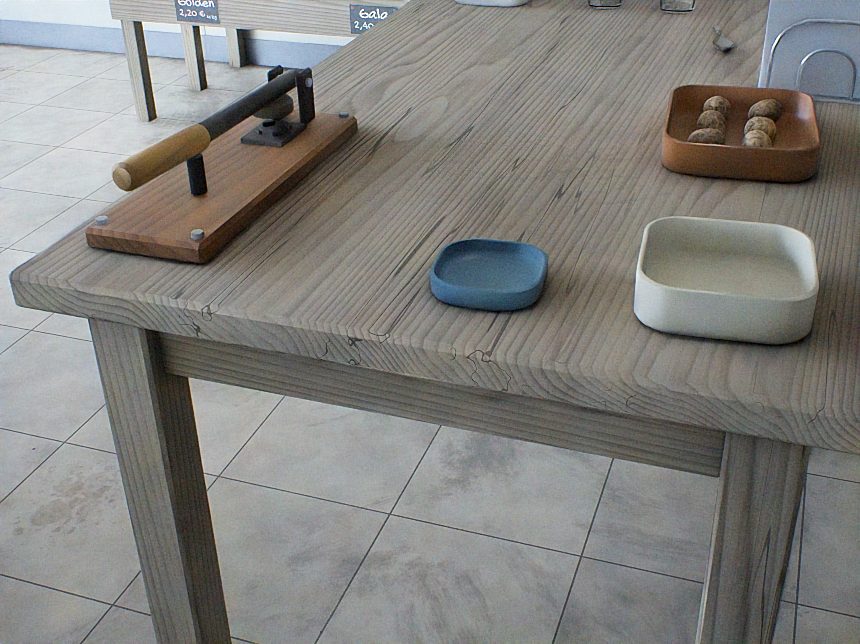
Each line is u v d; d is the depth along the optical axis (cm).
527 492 183.4
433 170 107.0
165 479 101.4
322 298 84.3
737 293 82.4
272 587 165.0
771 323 75.3
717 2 163.2
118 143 337.5
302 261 90.0
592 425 83.9
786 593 161.3
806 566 166.2
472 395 86.5
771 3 119.8
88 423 204.4
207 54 414.2
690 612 158.4
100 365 96.8
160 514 104.2
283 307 83.2
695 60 137.3
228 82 390.2
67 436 200.9
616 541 172.2
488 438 197.2
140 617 160.2
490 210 98.2
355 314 82.0
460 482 186.2
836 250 89.4
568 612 159.0
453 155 110.4
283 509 181.1
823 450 191.6
